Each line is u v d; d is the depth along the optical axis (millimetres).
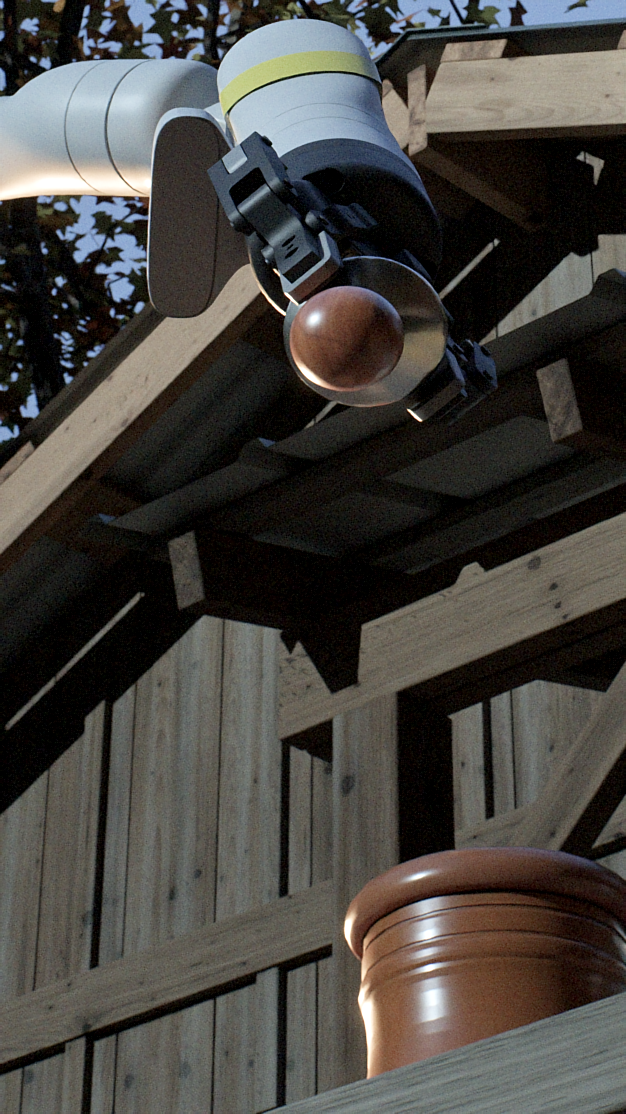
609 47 4962
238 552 3341
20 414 13331
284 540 3456
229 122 1408
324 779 4883
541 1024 960
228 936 4805
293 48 1412
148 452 5462
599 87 4839
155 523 3343
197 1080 4722
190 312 1287
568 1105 937
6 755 5434
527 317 5139
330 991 4639
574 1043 948
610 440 3060
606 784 3036
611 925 1090
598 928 1081
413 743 3229
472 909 1070
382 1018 1069
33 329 11840
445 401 1132
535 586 3201
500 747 4672
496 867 1074
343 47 1414
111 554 5502
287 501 3299
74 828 5214
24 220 12095
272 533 3430
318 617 3392
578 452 3374
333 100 1357
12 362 13316
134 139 1469
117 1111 4800
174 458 5490
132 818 5132
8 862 5280
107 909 5056
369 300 1066
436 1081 975
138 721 5250
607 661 3777
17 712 5477
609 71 4843
